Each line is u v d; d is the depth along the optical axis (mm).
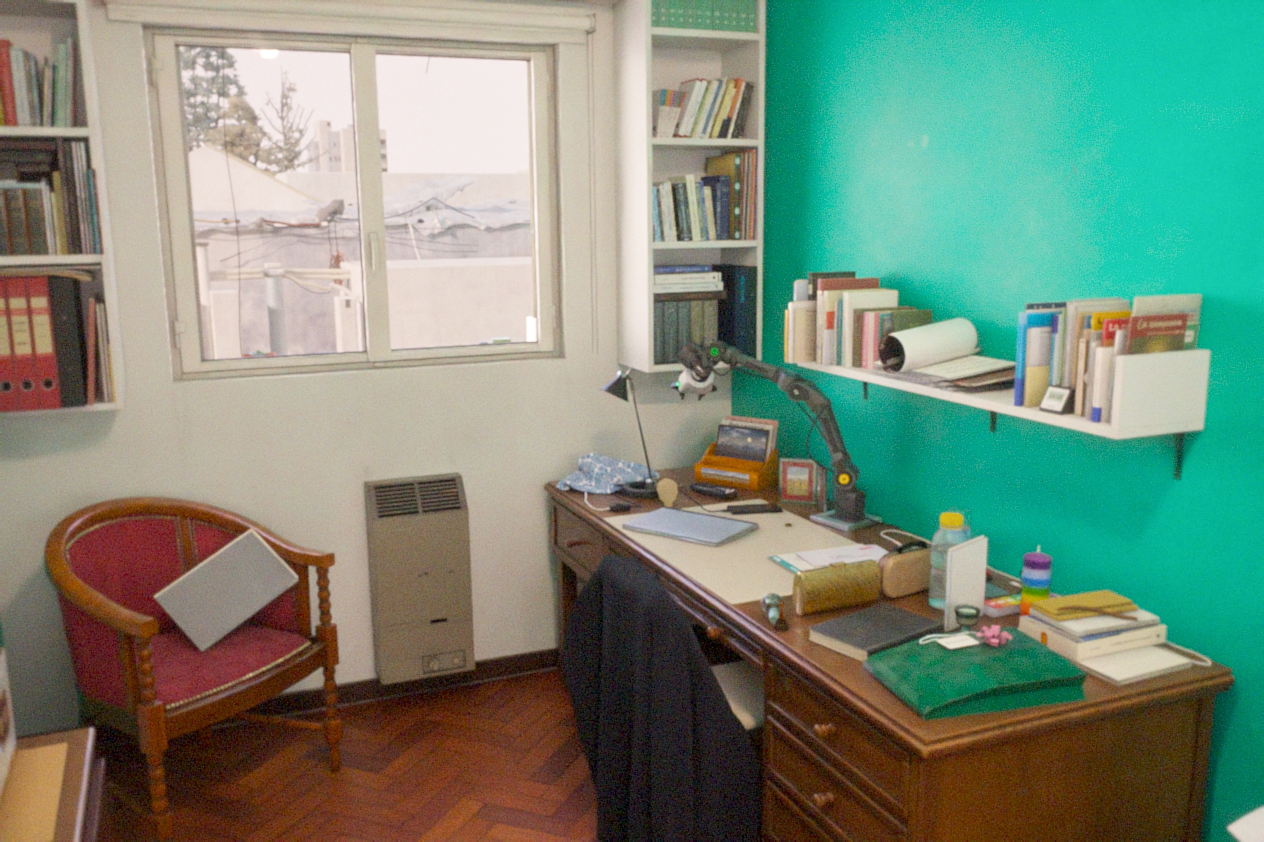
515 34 3553
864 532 3136
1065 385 2346
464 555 3683
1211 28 2138
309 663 3110
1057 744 2060
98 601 2736
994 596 2573
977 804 2007
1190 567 2286
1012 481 2758
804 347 3134
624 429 3979
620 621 2635
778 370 3208
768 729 2433
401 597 3624
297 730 3566
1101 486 2491
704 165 3920
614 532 3200
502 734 3524
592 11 3675
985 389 2618
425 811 3073
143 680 2677
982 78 2739
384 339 3640
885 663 2155
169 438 3393
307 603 3225
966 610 2332
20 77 2856
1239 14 2080
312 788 3203
